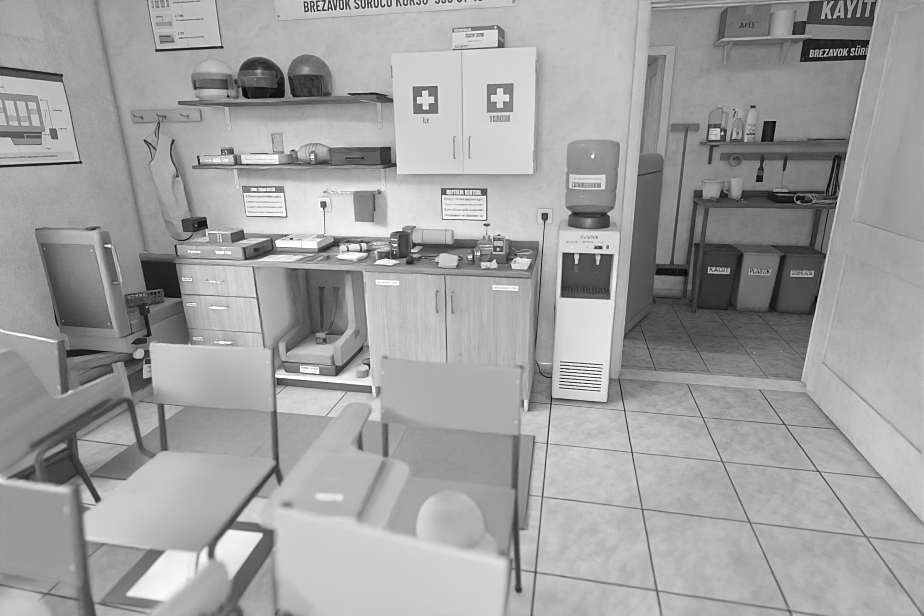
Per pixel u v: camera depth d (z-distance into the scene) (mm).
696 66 4223
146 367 3034
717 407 2847
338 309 3289
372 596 870
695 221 4576
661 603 1660
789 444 2500
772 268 4225
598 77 2730
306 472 1208
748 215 4475
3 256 2721
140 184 3482
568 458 2412
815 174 4280
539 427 2672
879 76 2413
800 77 4102
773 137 4140
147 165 3429
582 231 2634
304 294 3258
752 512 2054
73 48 3041
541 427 2672
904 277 2162
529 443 2514
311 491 1124
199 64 2889
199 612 866
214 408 2878
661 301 4589
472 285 2647
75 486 976
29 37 2795
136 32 3171
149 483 1557
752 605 1651
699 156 4415
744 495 2151
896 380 2201
